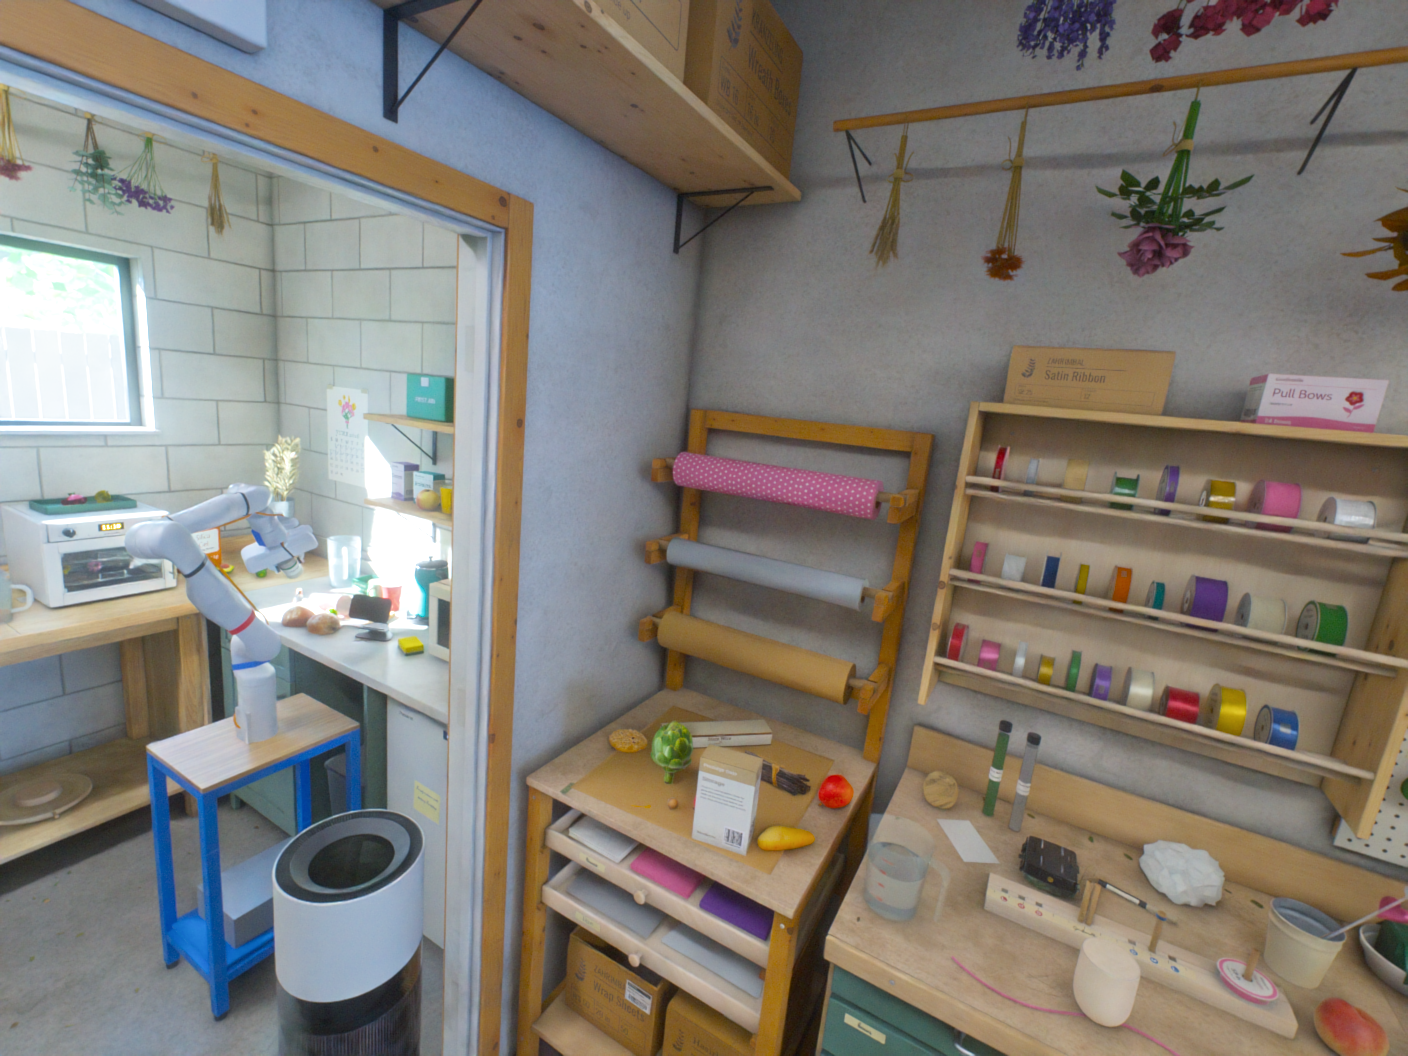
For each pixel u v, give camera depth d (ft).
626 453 5.603
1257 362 4.165
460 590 4.646
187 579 5.140
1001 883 4.141
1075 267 4.598
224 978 5.758
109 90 2.367
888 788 5.798
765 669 5.332
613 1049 5.260
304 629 7.253
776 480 5.098
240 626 5.608
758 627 6.265
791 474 5.068
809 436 5.607
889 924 3.845
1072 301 4.632
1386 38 3.705
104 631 7.027
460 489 4.510
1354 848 4.134
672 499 6.426
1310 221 3.958
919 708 5.565
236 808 8.514
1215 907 4.252
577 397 4.915
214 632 9.880
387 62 3.210
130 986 6.037
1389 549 3.596
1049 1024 3.296
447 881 5.175
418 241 8.015
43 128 7.368
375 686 6.267
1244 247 4.127
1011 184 4.123
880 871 3.843
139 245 8.287
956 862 4.445
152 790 5.848
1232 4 2.528
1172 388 4.404
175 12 2.428
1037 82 4.574
